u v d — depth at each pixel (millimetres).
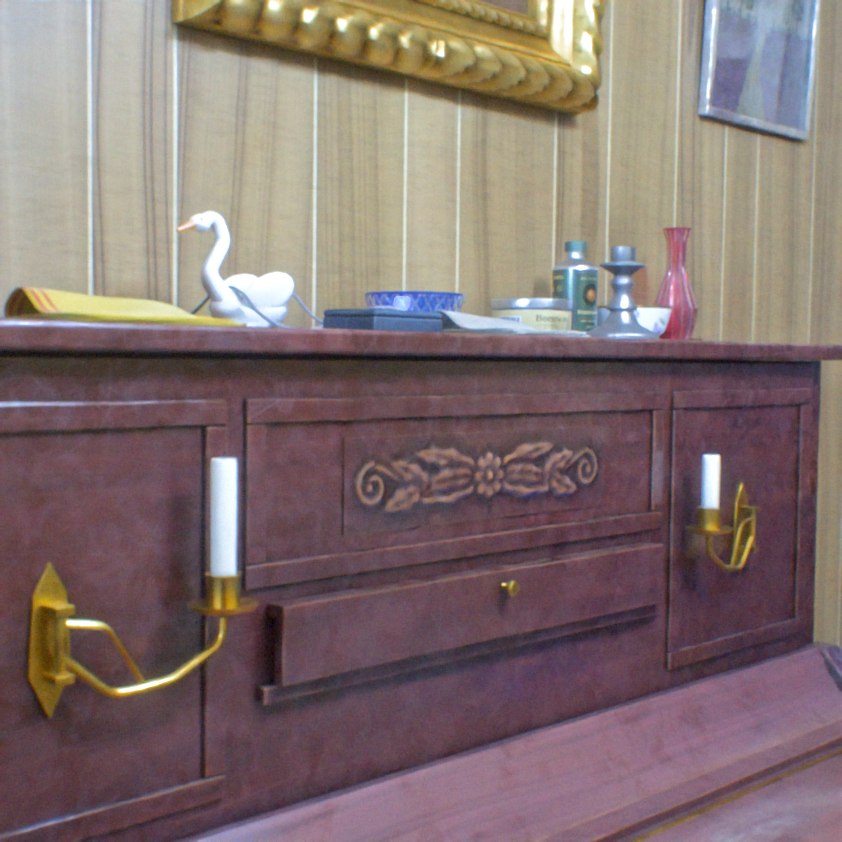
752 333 2297
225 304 1329
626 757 1469
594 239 1959
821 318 2473
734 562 1643
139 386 1041
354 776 1231
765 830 1370
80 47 1331
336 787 1215
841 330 2533
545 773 1378
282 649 1129
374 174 1631
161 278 1413
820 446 2494
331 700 1205
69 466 1000
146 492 1050
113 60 1359
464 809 1281
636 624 1551
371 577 1234
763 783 1511
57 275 1324
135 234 1387
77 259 1339
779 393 1754
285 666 1130
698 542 1639
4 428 953
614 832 1328
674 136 2097
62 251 1327
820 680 1804
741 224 2254
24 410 964
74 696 1012
